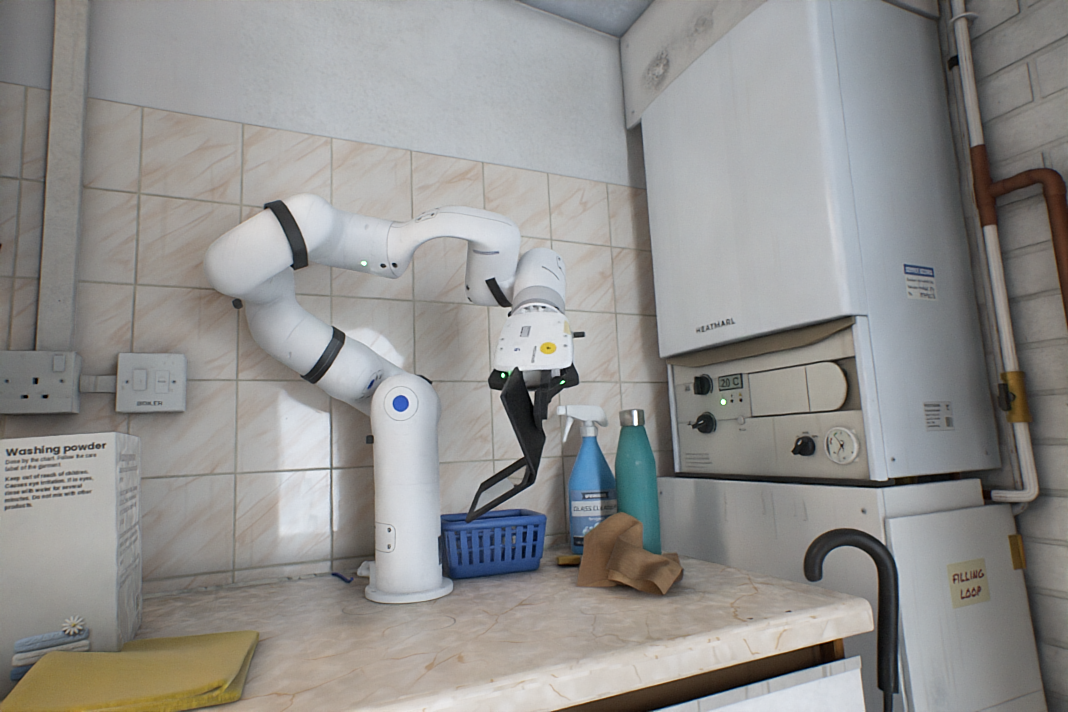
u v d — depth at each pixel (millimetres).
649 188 1277
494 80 1262
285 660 590
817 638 674
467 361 1146
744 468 1057
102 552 571
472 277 864
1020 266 937
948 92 1042
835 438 892
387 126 1148
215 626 717
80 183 911
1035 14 927
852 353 869
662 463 1299
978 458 926
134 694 493
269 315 870
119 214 939
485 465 1132
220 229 996
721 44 1066
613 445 1254
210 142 1009
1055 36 904
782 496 962
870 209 903
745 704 648
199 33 1029
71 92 913
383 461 834
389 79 1163
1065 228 856
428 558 823
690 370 1193
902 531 811
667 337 1211
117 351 912
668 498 1226
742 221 1015
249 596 861
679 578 821
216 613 776
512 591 830
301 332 851
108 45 968
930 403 896
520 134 1270
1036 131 924
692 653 602
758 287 982
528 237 1240
